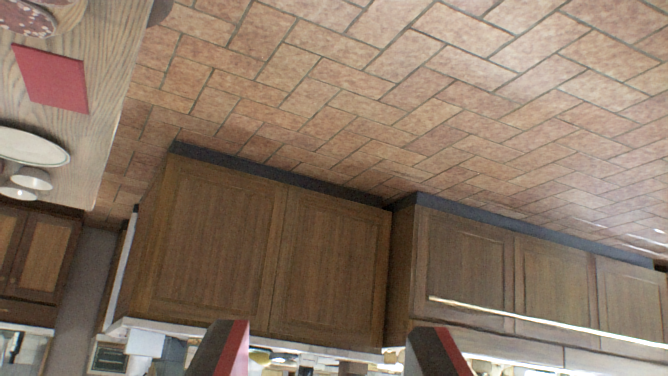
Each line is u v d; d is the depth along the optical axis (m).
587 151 2.452
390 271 3.063
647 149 2.377
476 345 2.878
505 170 2.728
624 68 1.866
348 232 3.003
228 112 2.460
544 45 1.796
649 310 3.593
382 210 3.145
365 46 1.901
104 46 0.662
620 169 2.585
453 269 2.994
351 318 2.868
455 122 2.332
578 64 1.874
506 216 3.345
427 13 1.710
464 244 3.076
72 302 4.430
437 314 2.867
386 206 3.380
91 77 0.735
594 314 3.363
